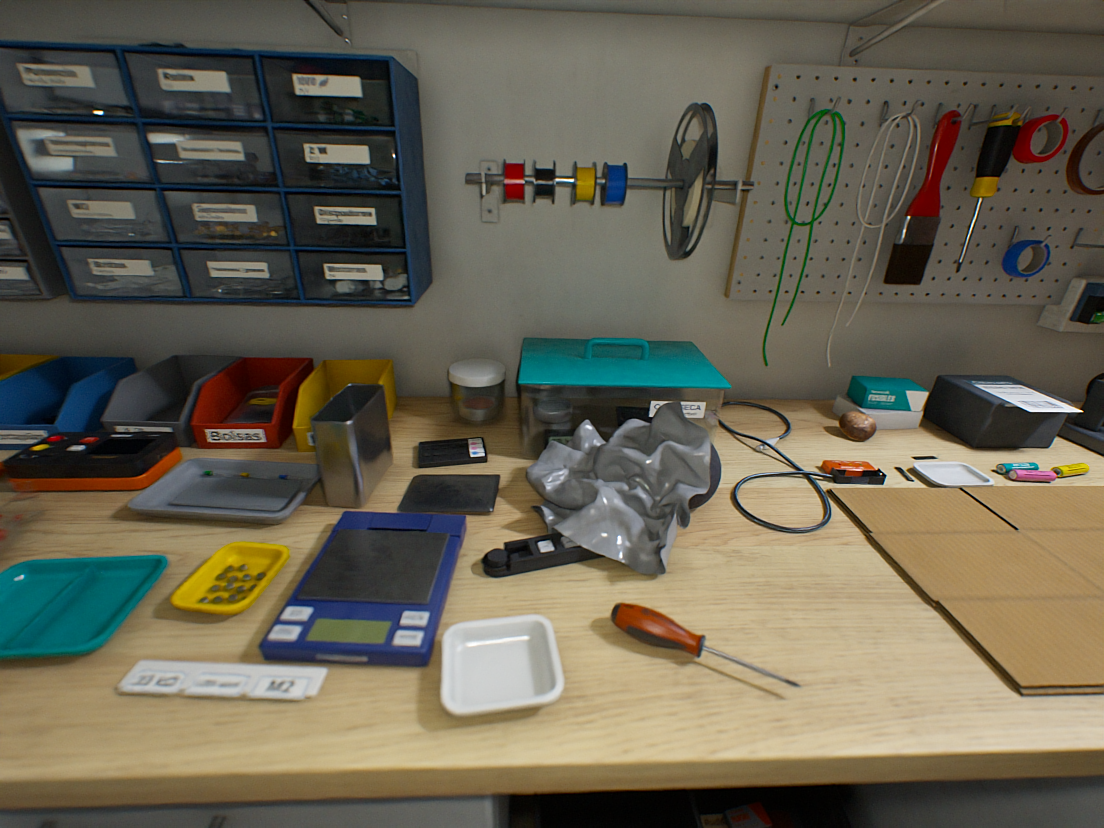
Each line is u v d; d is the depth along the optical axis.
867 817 0.925
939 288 0.789
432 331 0.808
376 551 0.470
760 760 0.334
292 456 0.664
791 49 0.662
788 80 0.658
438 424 0.760
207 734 0.337
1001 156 0.667
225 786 0.323
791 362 0.857
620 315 0.809
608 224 0.748
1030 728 0.356
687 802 0.856
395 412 0.793
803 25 0.651
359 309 0.788
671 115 0.689
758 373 0.864
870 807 0.917
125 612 0.407
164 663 0.380
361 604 0.417
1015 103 0.681
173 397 0.785
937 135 0.665
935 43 0.666
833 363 0.861
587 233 0.752
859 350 0.853
